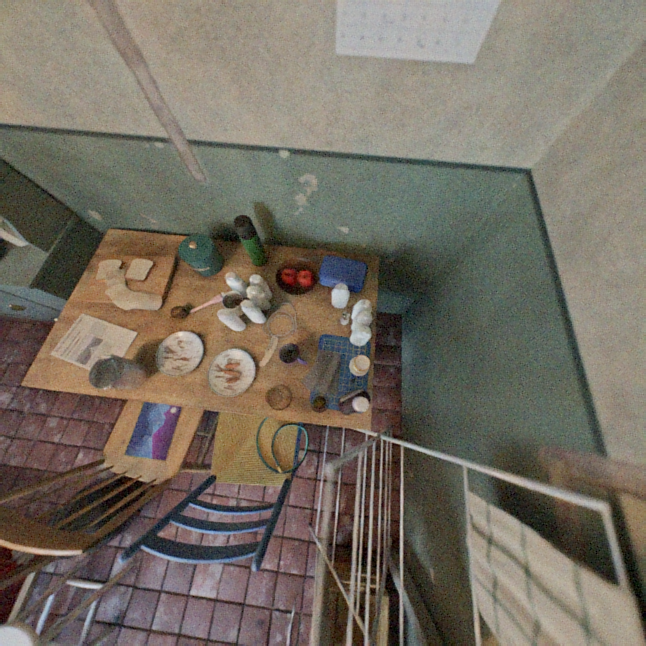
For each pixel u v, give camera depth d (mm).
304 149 721
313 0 451
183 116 673
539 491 552
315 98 596
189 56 549
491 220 853
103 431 1546
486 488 724
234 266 1119
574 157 561
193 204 996
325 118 636
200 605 1250
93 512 1128
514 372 667
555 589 404
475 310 887
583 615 358
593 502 366
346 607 1241
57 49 566
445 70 520
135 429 1140
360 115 620
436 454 655
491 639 554
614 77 493
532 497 568
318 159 746
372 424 1568
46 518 1380
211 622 1232
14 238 1001
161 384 924
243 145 732
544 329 588
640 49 452
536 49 476
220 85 594
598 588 342
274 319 1024
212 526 757
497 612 508
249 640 1204
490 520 561
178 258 1134
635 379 403
